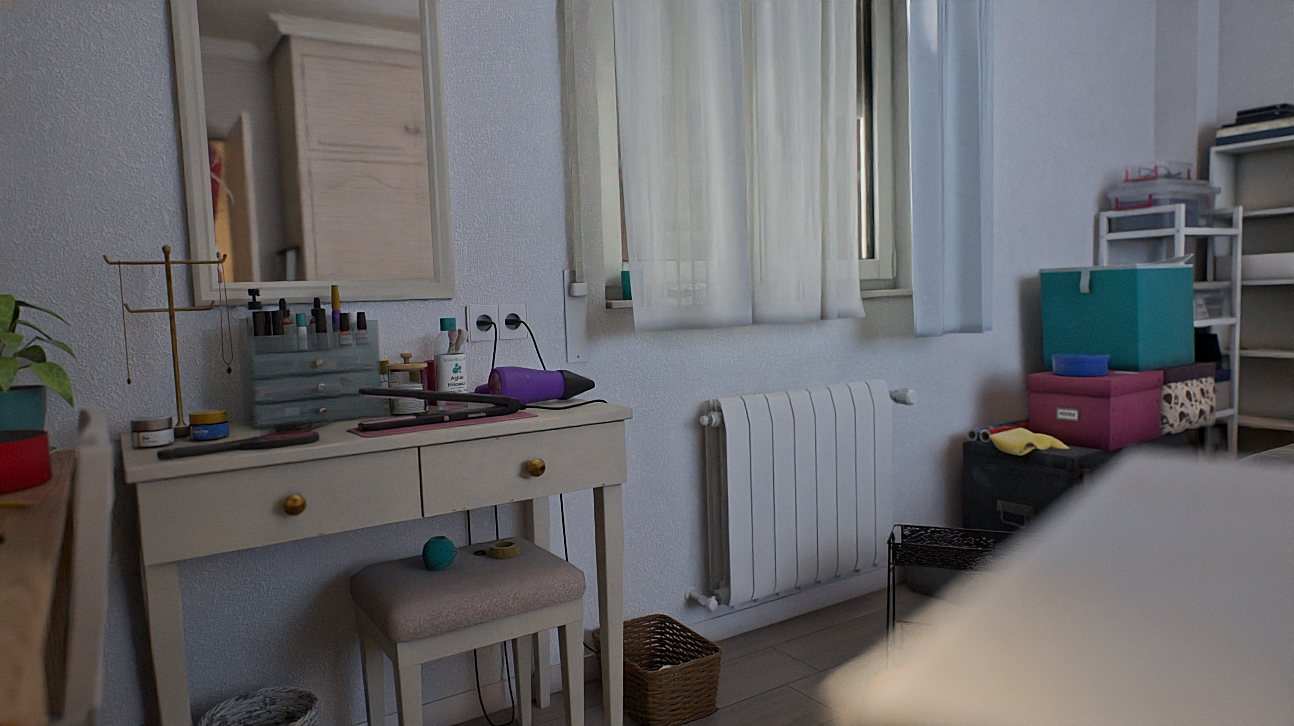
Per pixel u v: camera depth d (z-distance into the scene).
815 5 2.309
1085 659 0.205
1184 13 3.391
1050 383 2.687
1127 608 0.236
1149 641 0.214
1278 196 3.296
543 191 2.018
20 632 0.649
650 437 2.223
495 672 2.015
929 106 2.386
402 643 1.492
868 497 2.517
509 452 1.541
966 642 0.217
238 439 1.440
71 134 1.510
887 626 2.044
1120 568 0.269
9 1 1.452
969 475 2.794
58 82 1.495
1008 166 2.998
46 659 1.488
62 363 1.520
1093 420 2.590
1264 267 3.207
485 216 1.942
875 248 2.790
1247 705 0.181
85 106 1.519
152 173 1.580
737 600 2.268
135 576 1.599
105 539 0.861
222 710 1.569
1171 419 2.777
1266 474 0.387
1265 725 0.173
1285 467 0.400
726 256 2.127
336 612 1.806
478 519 1.971
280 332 1.563
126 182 1.559
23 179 1.476
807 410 2.370
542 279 2.029
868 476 2.512
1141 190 3.493
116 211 1.552
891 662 0.207
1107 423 2.556
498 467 1.531
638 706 1.915
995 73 2.930
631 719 1.956
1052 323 2.952
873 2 2.719
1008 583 0.259
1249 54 3.359
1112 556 0.281
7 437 1.286
